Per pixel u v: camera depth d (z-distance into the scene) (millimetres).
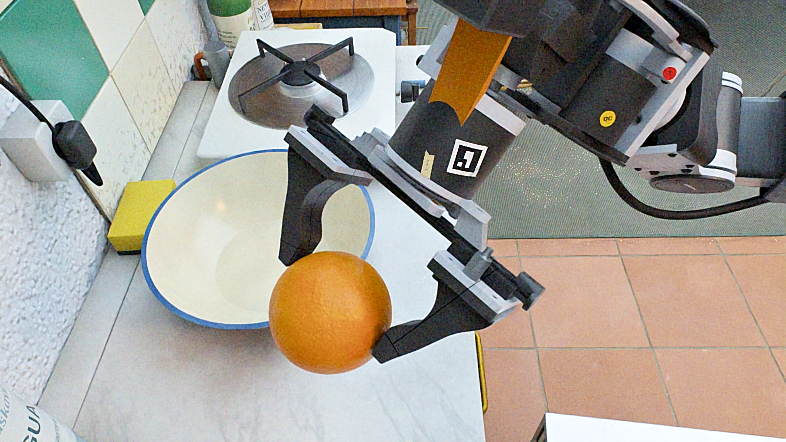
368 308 296
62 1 615
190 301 603
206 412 563
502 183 1959
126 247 692
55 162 553
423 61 283
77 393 581
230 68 886
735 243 1754
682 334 1545
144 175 804
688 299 1621
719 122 382
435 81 270
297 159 320
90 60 669
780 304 1600
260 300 638
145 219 692
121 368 599
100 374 595
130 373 595
